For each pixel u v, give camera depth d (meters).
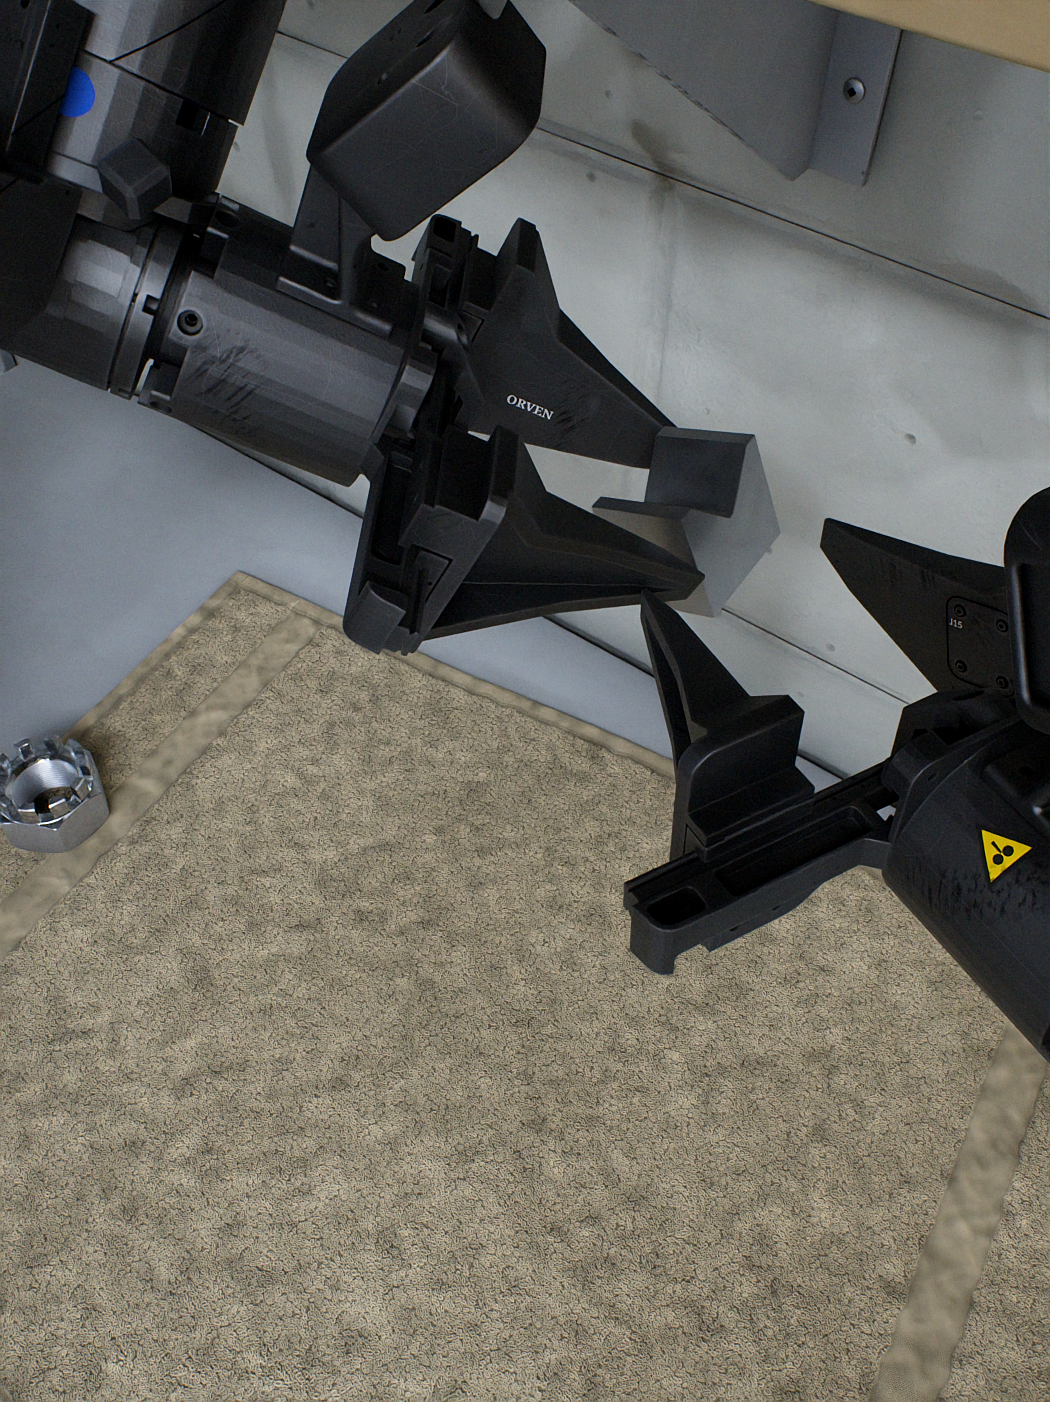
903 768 0.267
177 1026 0.542
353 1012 0.547
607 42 0.466
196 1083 0.526
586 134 0.502
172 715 0.649
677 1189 0.502
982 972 0.268
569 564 0.347
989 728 0.270
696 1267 0.483
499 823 0.611
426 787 0.623
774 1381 0.459
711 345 0.524
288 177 0.613
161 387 0.318
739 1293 0.477
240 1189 0.499
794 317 0.491
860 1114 0.522
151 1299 0.472
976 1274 0.483
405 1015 0.547
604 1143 0.513
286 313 0.308
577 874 0.593
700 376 0.538
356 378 0.315
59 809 0.576
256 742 0.639
